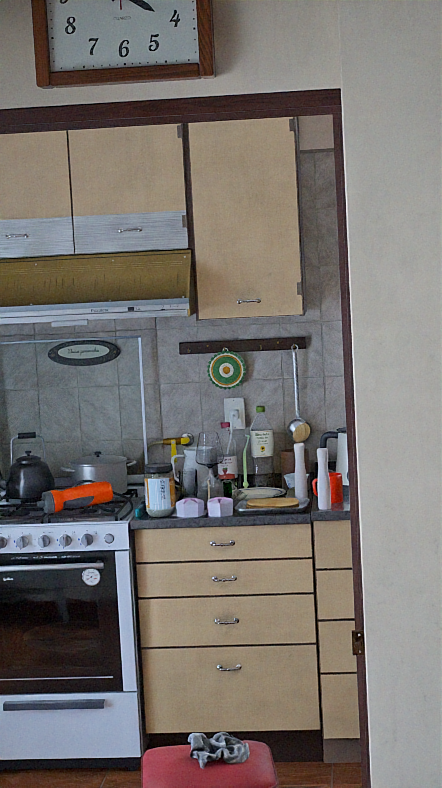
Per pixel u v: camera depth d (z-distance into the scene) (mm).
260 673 4873
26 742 4926
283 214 4931
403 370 2312
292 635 4849
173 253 4971
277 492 5121
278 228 4937
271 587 4838
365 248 2296
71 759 4995
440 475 2324
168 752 3777
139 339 5305
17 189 5001
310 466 5356
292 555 4820
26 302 4915
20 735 4926
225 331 5329
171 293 4874
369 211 2289
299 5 2299
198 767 3659
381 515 2340
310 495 5117
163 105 2336
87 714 4897
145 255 4979
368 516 2342
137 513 4863
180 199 4956
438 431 2317
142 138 4945
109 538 4819
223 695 4892
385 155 2278
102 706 4856
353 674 4845
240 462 5377
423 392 2313
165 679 4904
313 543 4890
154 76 2285
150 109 2338
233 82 2321
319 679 4910
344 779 4796
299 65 2309
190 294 4895
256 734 4980
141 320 5352
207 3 2266
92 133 4958
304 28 2302
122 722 4889
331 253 5265
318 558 4814
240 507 4924
